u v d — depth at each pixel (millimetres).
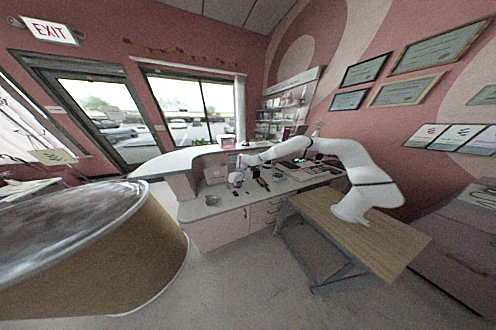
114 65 1459
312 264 830
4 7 1033
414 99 786
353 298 670
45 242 327
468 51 610
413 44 736
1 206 824
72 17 1173
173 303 657
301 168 960
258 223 906
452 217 569
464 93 644
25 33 1132
